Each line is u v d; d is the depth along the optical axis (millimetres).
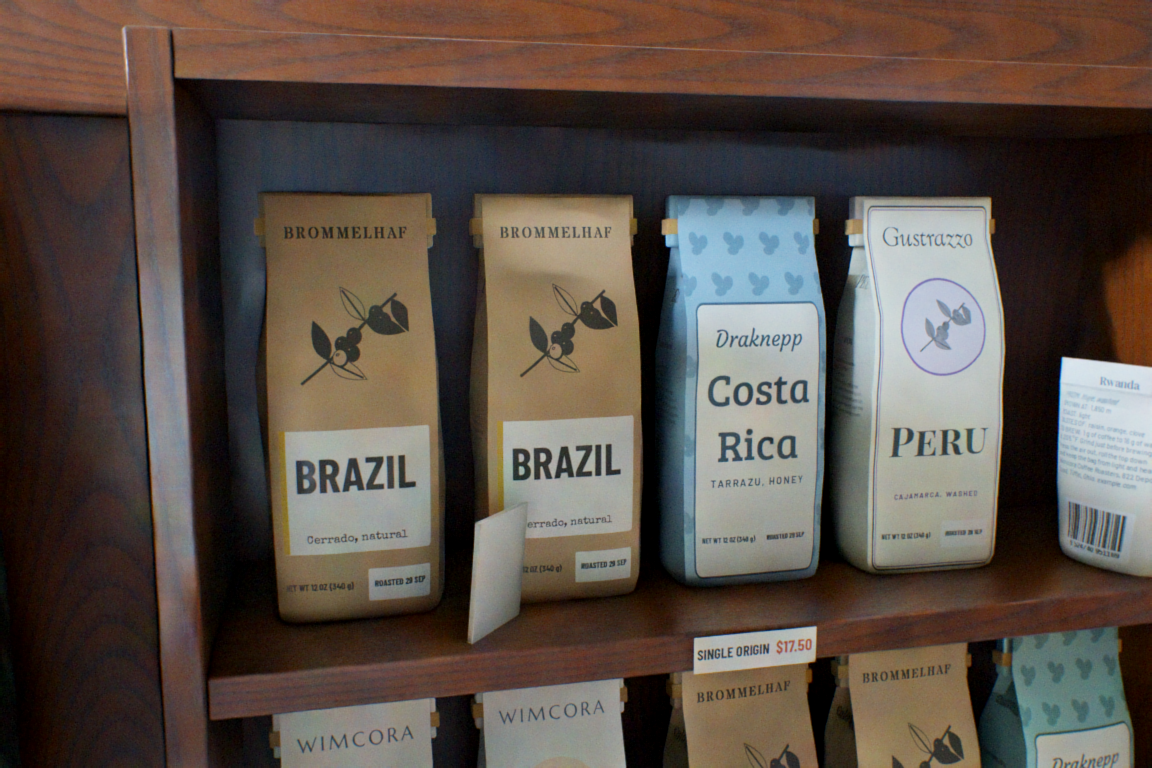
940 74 548
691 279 615
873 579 646
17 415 660
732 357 609
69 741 695
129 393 674
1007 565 673
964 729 698
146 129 461
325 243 567
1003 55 773
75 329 661
